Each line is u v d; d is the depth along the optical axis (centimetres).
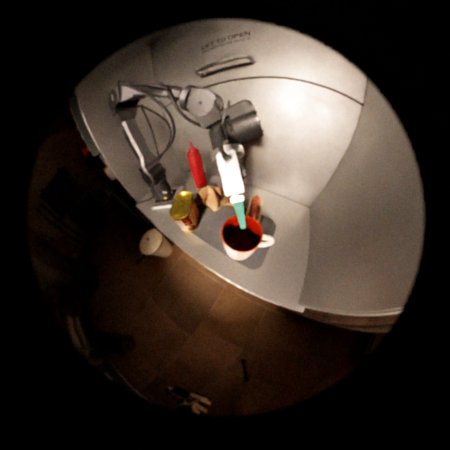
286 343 35.2
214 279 79.4
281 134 20.7
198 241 26.9
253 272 21.1
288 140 20.9
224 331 50.3
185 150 44.3
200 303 66.1
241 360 30.4
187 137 37.0
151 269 83.5
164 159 44.8
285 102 12.9
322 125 12.0
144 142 20.4
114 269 77.1
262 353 33.3
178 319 55.4
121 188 119.3
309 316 26.5
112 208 107.7
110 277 69.3
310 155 20.1
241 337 46.0
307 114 12.3
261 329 48.7
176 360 27.1
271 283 19.0
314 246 20.5
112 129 14.9
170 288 73.1
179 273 82.7
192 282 77.7
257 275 20.5
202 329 51.3
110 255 89.0
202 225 29.9
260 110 17.9
